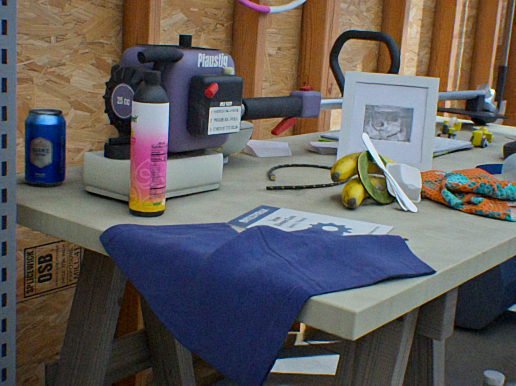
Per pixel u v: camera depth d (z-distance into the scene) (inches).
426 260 41.96
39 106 69.51
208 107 49.10
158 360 65.88
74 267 75.99
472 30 135.85
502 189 54.58
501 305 107.36
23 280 71.58
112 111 50.21
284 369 95.63
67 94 71.63
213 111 49.46
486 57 136.09
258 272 37.35
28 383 74.18
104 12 73.22
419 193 54.68
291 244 40.19
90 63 73.03
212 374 90.20
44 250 72.81
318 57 96.28
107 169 49.36
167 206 49.48
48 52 69.22
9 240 44.92
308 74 97.47
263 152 68.38
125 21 74.82
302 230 44.91
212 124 49.61
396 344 43.59
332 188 57.65
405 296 37.64
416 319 44.51
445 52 123.58
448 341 107.23
